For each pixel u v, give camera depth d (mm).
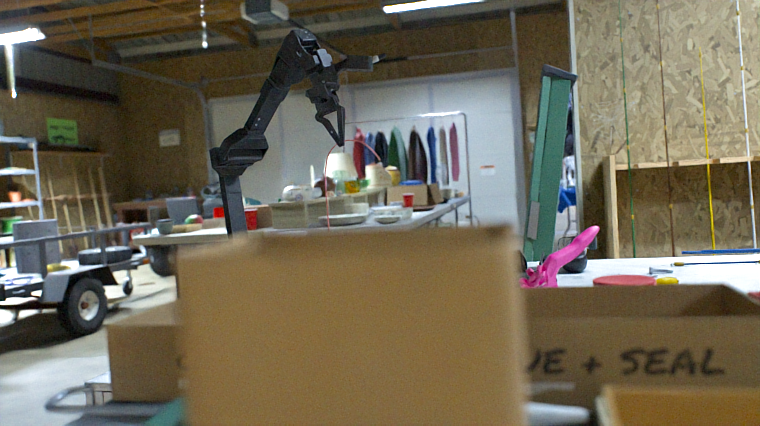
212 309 244
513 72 9064
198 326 245
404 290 228
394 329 230
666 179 2744
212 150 1340
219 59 10191
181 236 3308
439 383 226
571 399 571
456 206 5180
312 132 9831
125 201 10572
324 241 320
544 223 2522
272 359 242
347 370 236
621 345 558
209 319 244
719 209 2703
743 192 2677
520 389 228
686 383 547
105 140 10150
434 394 227
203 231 3489
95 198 9669
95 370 3507
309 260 236
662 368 551
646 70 2733
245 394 245
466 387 223
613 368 561
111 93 10580
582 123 2808
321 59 1163
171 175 10530
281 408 243
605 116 2784
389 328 231
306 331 238
